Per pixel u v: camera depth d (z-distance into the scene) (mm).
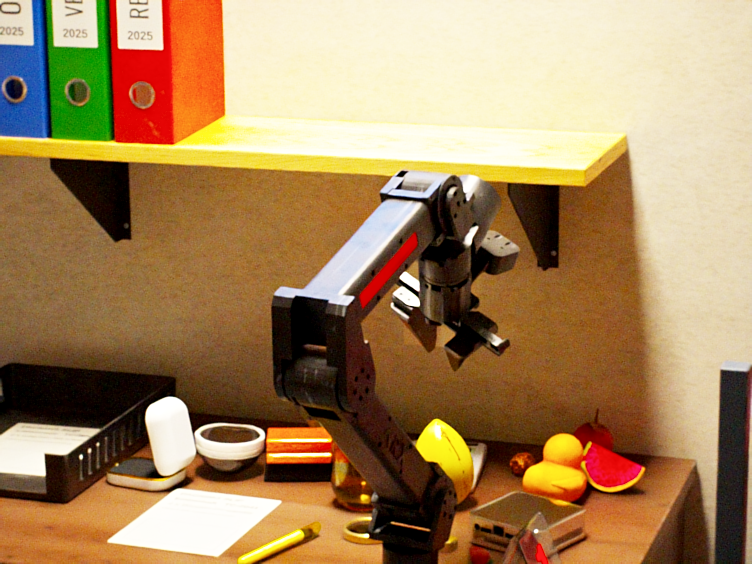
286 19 2796
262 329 2911
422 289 2326
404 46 2755
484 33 2717
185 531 2515
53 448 2805
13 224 2994
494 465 2739
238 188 2874
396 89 2772
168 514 2571
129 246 2945
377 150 2587
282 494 2641
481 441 2834
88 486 2670
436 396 2854
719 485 2235
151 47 2607
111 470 2687
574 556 2430
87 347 3002
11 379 2987
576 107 2702
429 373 2849
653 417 2766
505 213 2764
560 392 2798
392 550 2292
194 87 2700
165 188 2907
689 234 2695
